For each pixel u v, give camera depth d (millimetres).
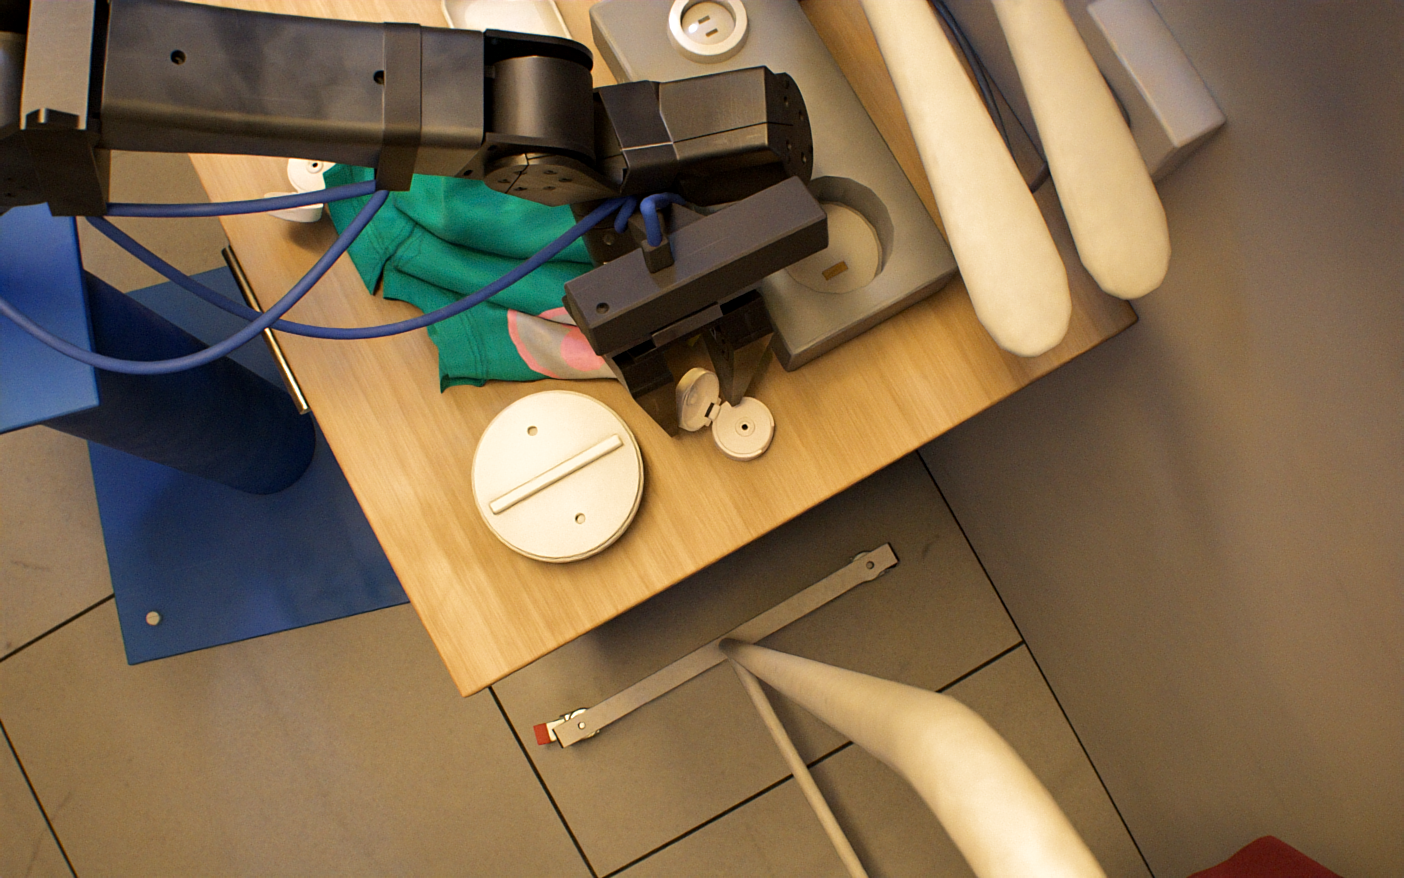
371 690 1705
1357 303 645
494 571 881
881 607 1725
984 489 1534
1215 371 838
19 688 1699
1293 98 608
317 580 1710
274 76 589
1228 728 1143
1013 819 234
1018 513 1450
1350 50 548
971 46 931
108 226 647
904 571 1731
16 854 1670
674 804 1691
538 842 1683
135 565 1710
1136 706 1385
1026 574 1547
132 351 1125
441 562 881
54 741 1691
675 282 646
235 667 1707
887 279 848
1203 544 999
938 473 1707
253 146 600
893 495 1743
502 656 874
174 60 573
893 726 278
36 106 536
